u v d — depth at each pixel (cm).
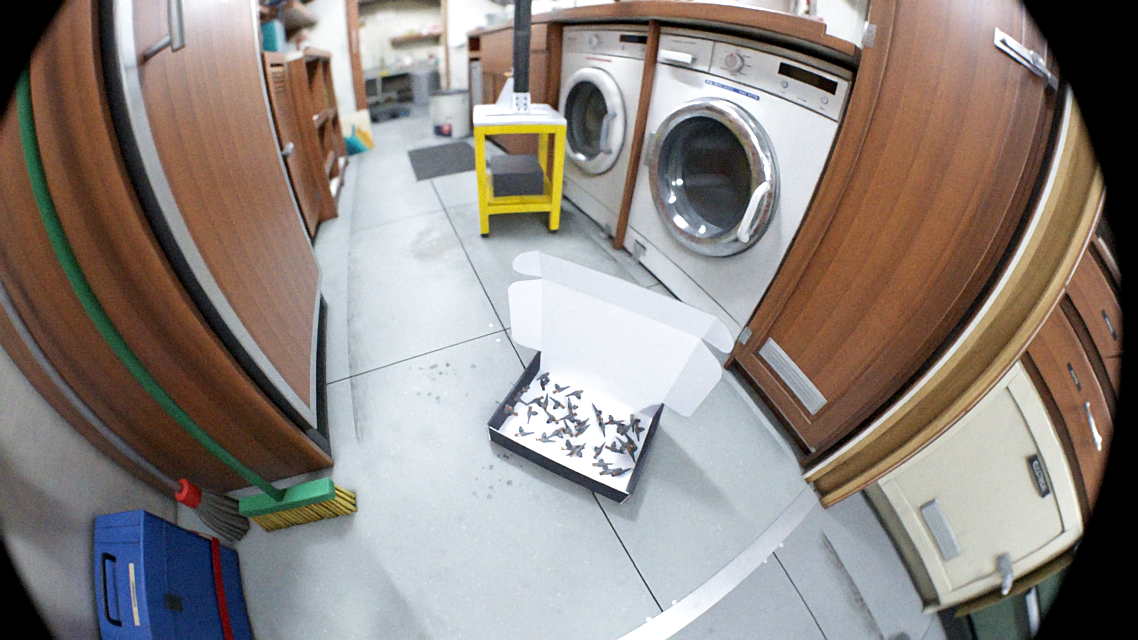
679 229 91.9
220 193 33.7
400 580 49.4
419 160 200.6
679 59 66.6
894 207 33.4
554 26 105.6
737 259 80.0
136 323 22.3
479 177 111.5
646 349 63.4
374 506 59.5
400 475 65.3
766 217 65.1
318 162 122.4
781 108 51.1
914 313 34.4
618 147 106.9
